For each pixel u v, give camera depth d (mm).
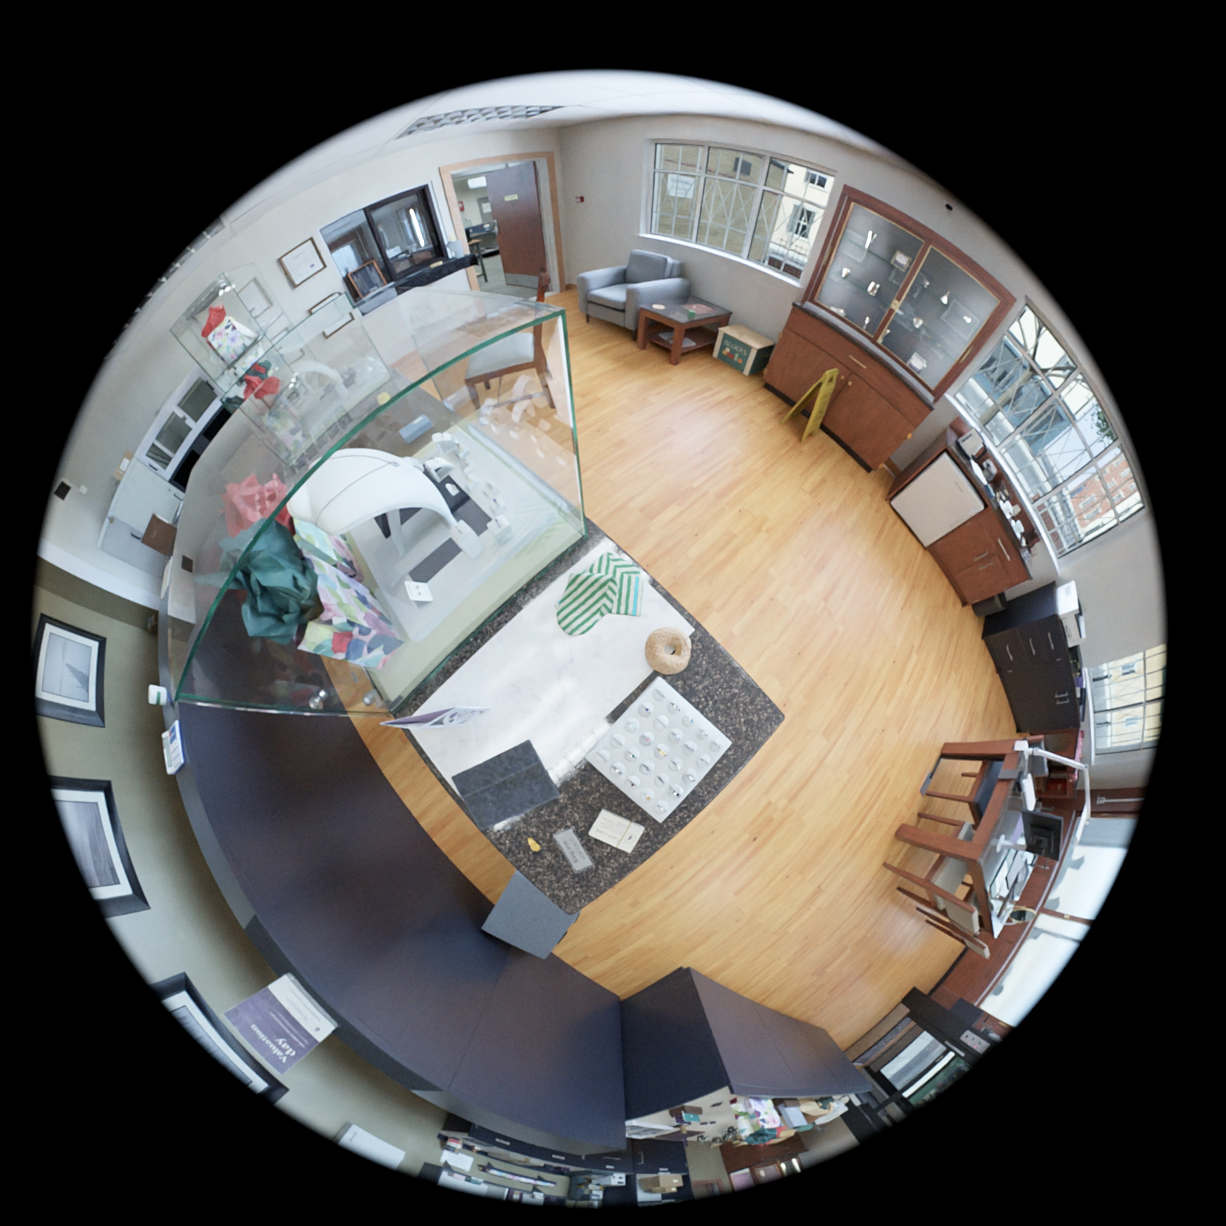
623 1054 641
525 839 528
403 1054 236
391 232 788
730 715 573
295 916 410
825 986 978
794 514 1700
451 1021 467
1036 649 905
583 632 604
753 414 1903
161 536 505
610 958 1176
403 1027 335
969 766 1279
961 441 929
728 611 1570
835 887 1204
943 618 1543
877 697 1448
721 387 1974
